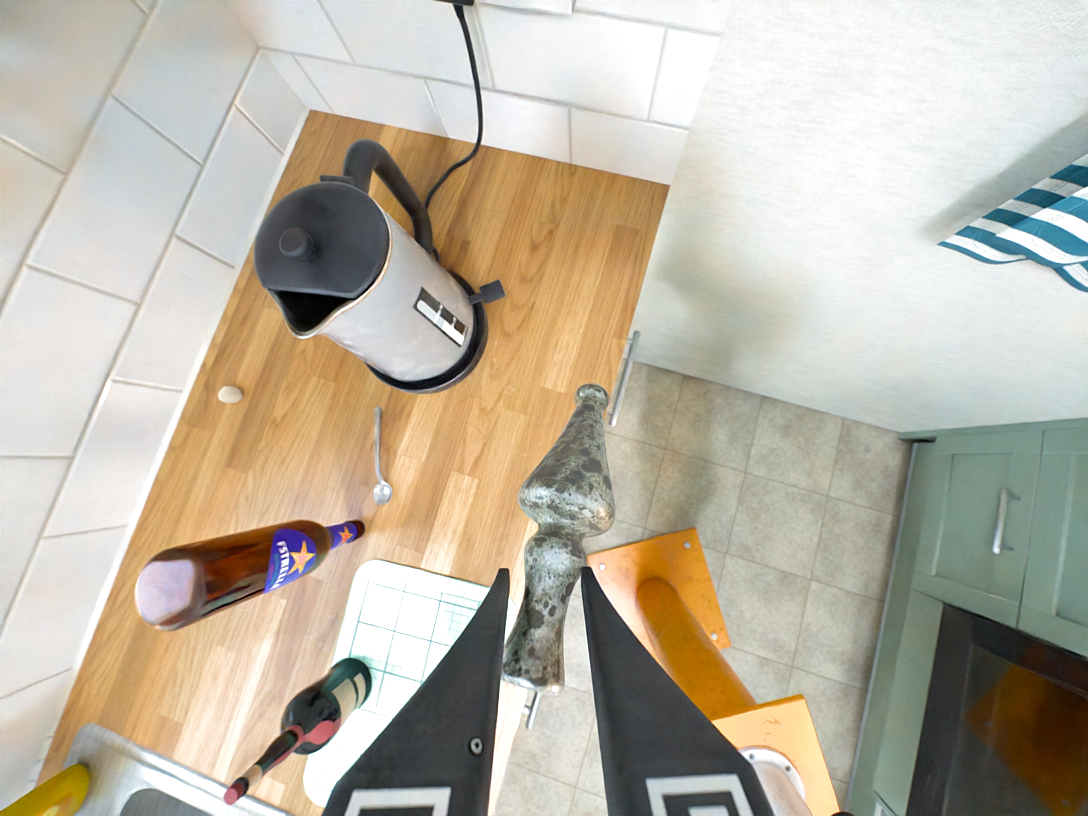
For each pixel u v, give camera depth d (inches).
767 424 53.14
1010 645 32.12
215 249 20.00
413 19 15.60
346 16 16.28
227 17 17.50
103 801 17.69
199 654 18.50
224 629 18.60
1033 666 30.20
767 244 23.26
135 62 14.95
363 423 19.66
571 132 18.97
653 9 12.89
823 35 12.46
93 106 14.18
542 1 12.51
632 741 2.93
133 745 17.98
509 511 18.56
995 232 15.86
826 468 51.80
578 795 48.01
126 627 18.92
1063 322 22.01
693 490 52.51
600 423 6.74
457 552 18.43
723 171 19.00
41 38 12.51
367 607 18.21
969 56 11.82
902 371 34.25
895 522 50.26
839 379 40.31
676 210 22.72
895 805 38.14
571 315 19.79
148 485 19.84
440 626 17.87
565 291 20.00
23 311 13.93
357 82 19.69
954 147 14.60
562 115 18.15
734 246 24.37
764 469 52.31
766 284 27.40
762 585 50.21
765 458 52.51
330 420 19.80
